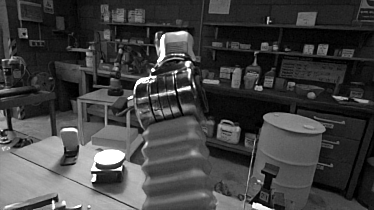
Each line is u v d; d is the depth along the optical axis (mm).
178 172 180
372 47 2218
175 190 174
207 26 2885
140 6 3247
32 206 615
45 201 632
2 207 630
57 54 3601
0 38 3020
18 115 3256
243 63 2790
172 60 284
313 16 2208
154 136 203
